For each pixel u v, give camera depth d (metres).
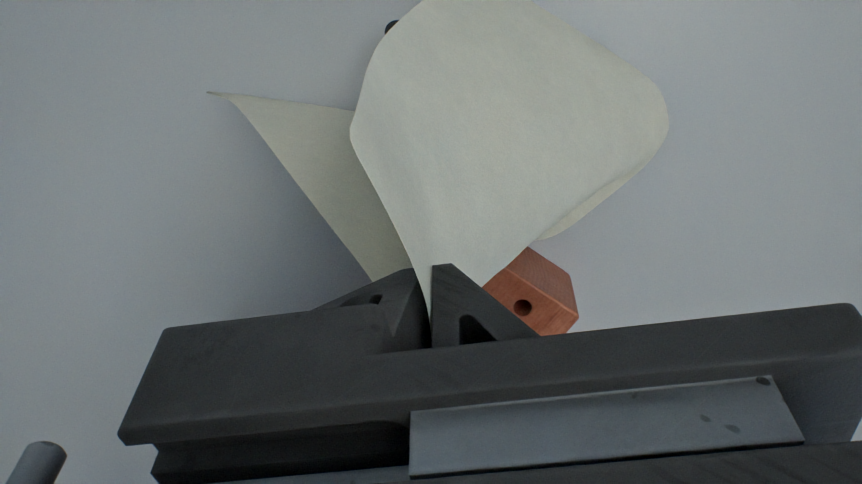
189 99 0.262
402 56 0.144
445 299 0.118
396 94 0.134
